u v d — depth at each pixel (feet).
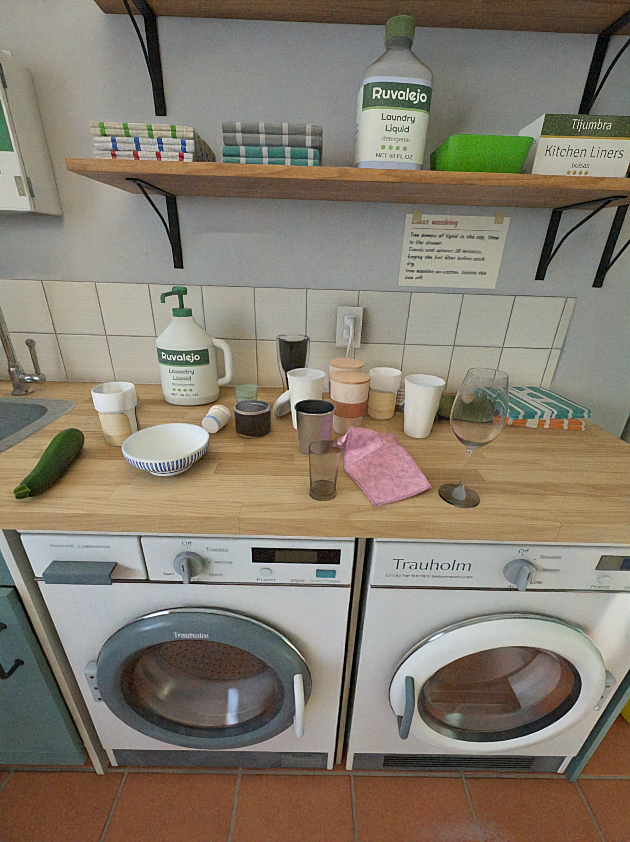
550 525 1.903
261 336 3.547
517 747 2.741
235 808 3.000
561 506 2.041
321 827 2.910
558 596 2.283
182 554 2.088
